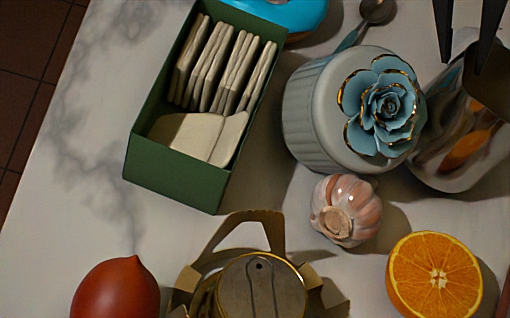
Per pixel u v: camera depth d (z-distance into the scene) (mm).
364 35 813
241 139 731
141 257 663
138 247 667
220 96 703
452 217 737
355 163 668
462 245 688
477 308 665
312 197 684
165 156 650
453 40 792
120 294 575
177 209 689
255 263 615
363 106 653
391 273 662
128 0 778
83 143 700
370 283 692
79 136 702
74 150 695
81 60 737
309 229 704
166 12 780
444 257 680
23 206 663
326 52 795
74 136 701
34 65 1819
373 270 698
